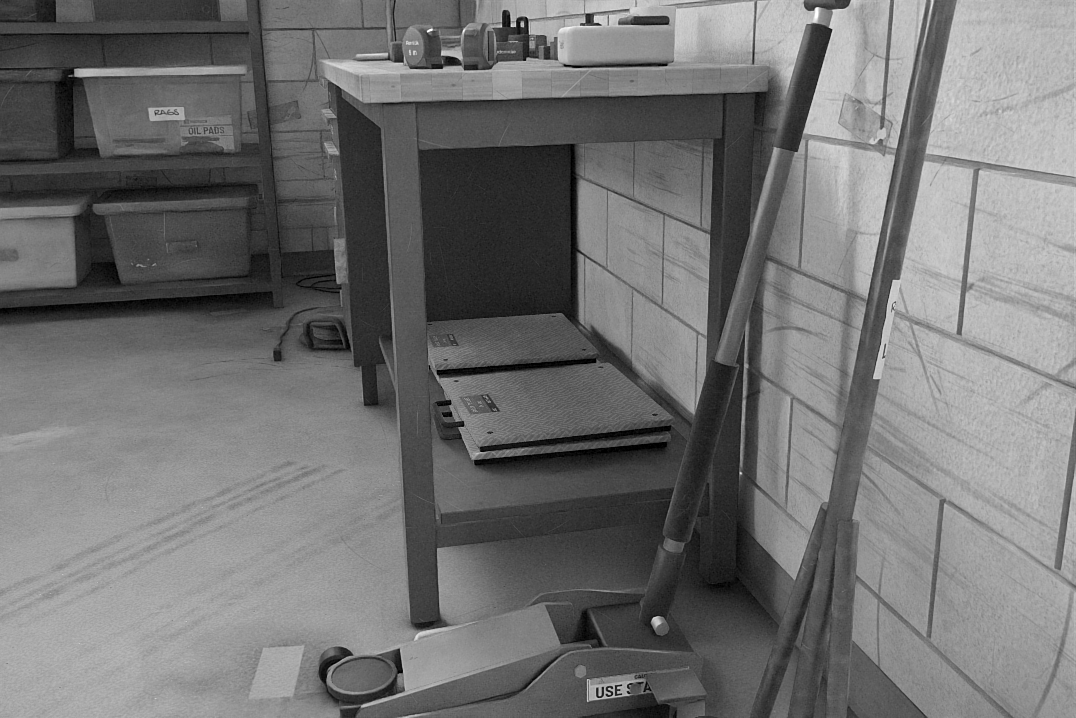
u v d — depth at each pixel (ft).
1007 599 3.886
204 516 7.249
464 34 5.235
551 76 5.073
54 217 12.337
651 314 7.533
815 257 5.098
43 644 5.734
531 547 6.726
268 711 5.120
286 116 14.214
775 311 5.570
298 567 6.519
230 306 13.083
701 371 6.673
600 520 5.909
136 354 11.100
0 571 6.542
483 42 5.226
